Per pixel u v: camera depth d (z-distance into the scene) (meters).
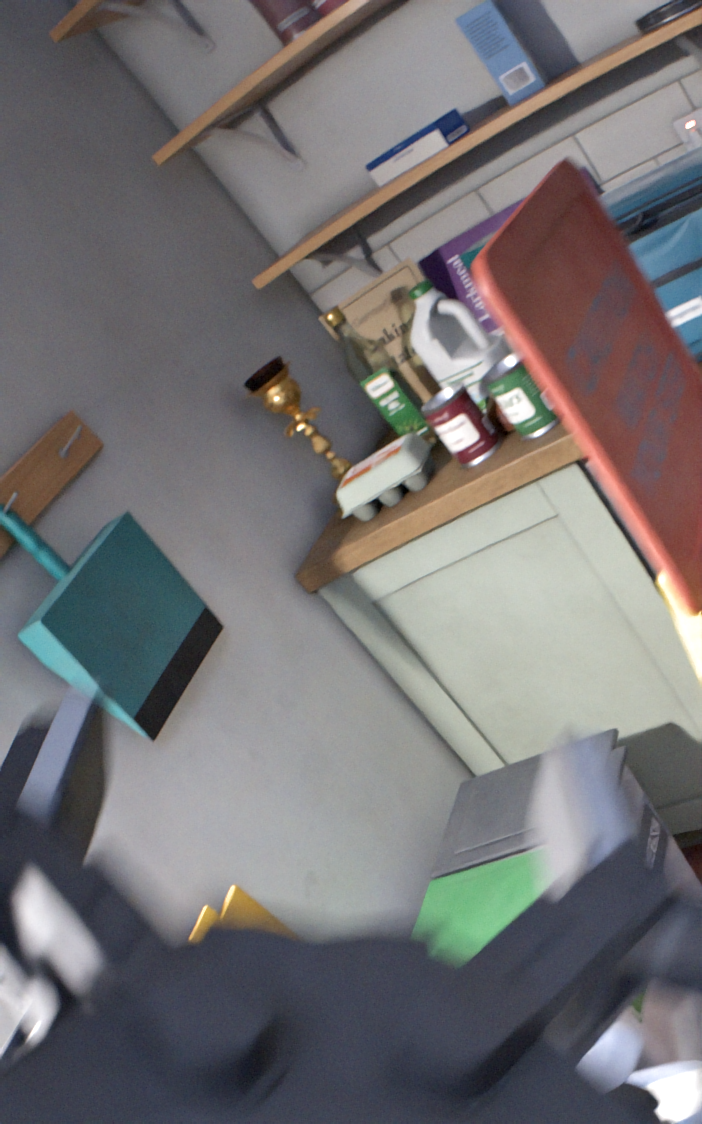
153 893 1.339
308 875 1.595
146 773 1.352
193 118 1.476
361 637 1.764
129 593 1.271
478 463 1.502
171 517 1.435
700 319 1.238
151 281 1.428
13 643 1.188
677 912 0.172
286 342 1.699
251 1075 0.117
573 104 1.426
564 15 1.299
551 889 0.151
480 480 1.460
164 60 1.383
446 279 1.697
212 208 1.559
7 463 1.191
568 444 1.392
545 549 1.577
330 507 1.754
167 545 1.424
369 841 1.728
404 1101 0.123
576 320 0.566
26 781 0.156
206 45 1.358
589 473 1.467
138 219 1.408
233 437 1.563
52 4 1.242
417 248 1.667
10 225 1.194
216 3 1.298
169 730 1.395
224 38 1.352
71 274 1.290
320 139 1.508
